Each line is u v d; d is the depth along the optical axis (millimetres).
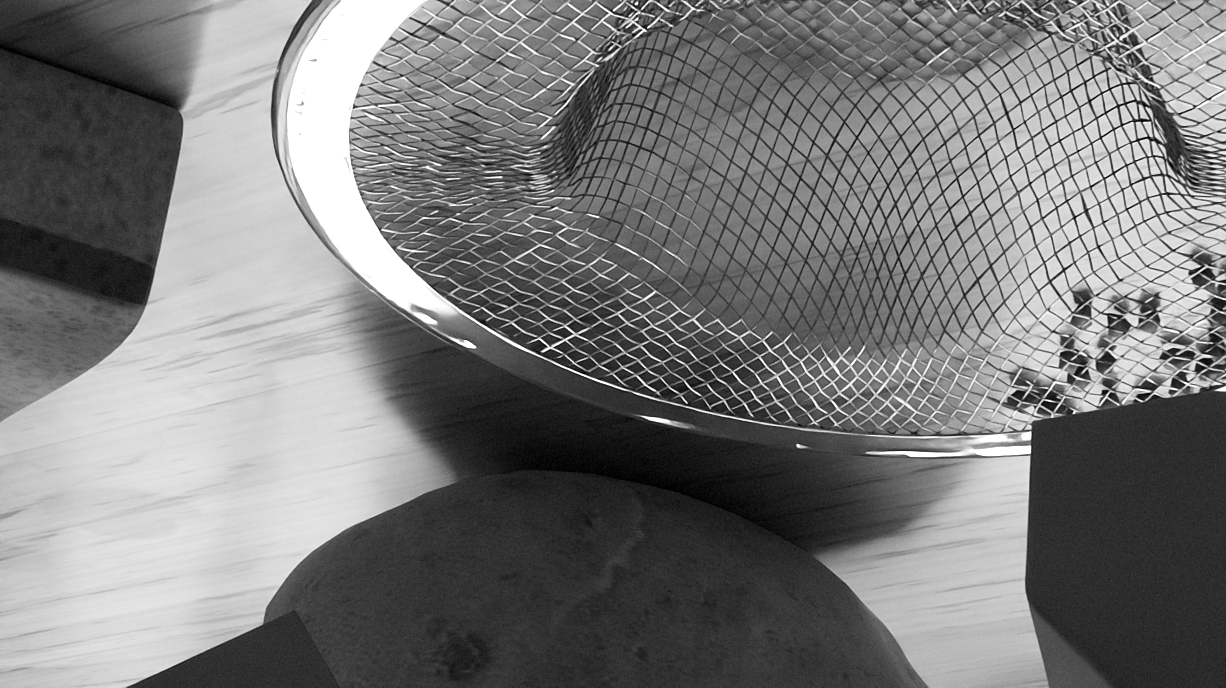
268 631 170
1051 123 283
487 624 341
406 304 293
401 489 402
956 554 401
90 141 304
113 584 448
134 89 311
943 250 324
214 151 321
